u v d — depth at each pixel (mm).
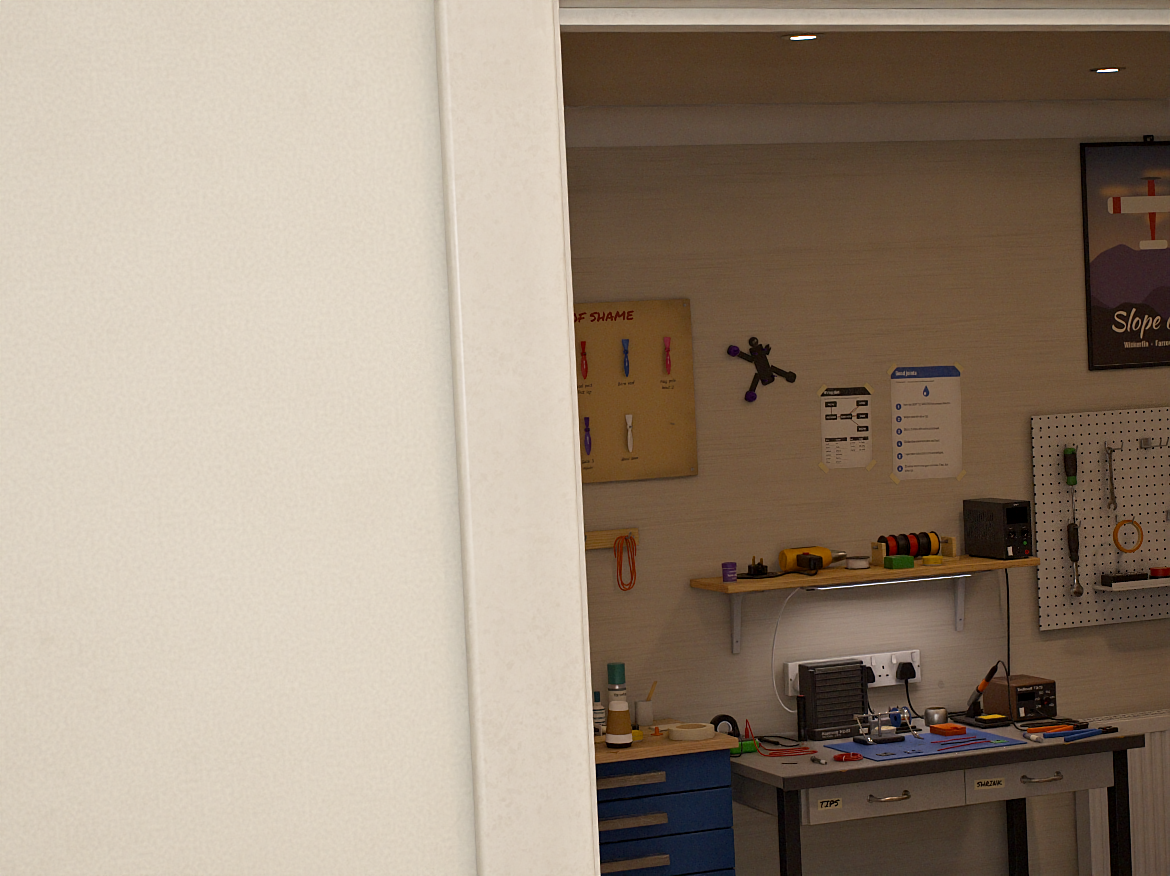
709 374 6683
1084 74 6240
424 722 1425
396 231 1414
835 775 6164
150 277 1364
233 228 1380
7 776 1340
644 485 6620
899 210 6882
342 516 1405
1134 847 7083
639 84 5950
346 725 1408
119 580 1360
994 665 6689
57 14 1343
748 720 6743
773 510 6759
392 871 1420
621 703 6215
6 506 1338
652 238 6617
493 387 1422
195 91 1371
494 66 1419
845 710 6656
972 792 6340
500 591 1425
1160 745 7103
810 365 6792
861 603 6861
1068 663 7103
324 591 1402
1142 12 1640
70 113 1346
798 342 6777
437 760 1428
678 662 6665
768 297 6742
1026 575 7049
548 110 1431
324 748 1404
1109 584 7052
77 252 1349
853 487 6845
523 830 1433
